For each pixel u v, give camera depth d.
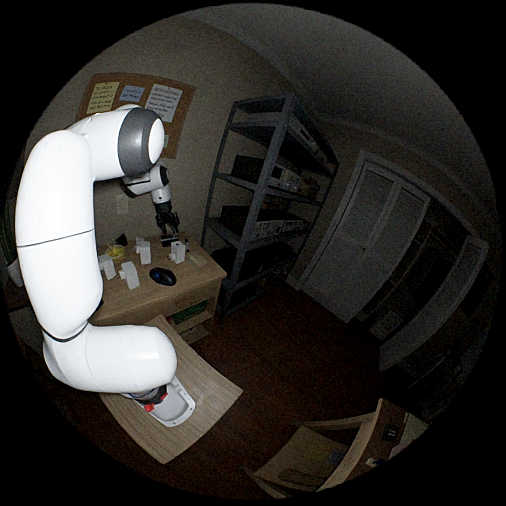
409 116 0.328
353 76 0.335
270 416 0.622
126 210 0.609
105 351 0.091
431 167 0.547
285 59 0.420
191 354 0.421
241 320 1.396
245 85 0.567
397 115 0.430
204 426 0.207
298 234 1.404
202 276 0.665
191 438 0.154
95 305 0.090
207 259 0.788
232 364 0.974
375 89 0.334
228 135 0.787
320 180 1.527
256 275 1.262
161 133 0.129
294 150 0.941
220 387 0.347
